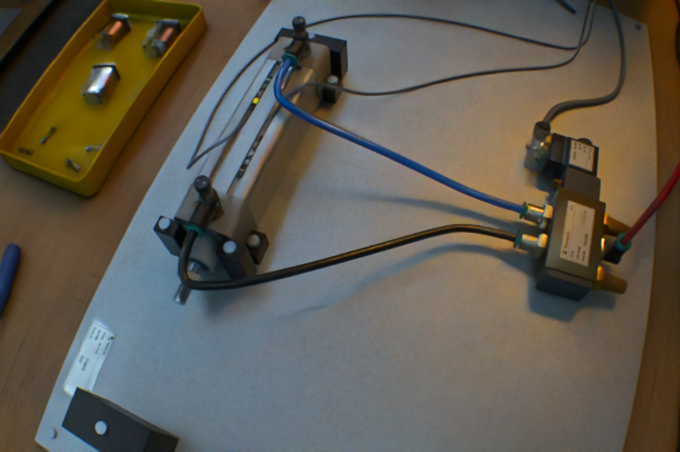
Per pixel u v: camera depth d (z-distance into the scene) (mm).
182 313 351
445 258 366
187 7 484
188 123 428
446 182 371
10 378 336
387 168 401
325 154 408
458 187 371
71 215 404
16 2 1672
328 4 494
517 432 307
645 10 520
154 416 316
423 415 316
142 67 475
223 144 361
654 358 334
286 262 367
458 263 364
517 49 461
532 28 476
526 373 325
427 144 411
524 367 327
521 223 377
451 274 360
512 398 318
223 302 355
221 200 333
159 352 338
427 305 350
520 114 424
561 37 471
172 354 337
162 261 370
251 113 376
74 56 484
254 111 374
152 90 443
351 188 394
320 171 401
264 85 386
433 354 335
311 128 420
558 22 482
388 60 454
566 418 309
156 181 402
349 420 316
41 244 392
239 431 313
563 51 462
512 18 483
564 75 446
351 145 412
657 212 391
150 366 333
